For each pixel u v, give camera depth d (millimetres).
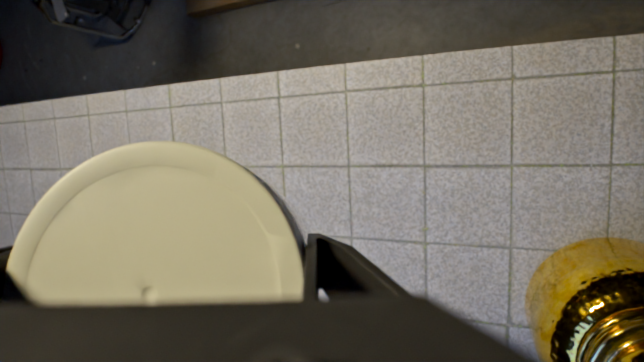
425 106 376
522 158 350
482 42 1030
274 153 446
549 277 315
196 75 1396
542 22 971
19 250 84
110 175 87
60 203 86
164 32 1426
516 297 367
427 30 1079
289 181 444
